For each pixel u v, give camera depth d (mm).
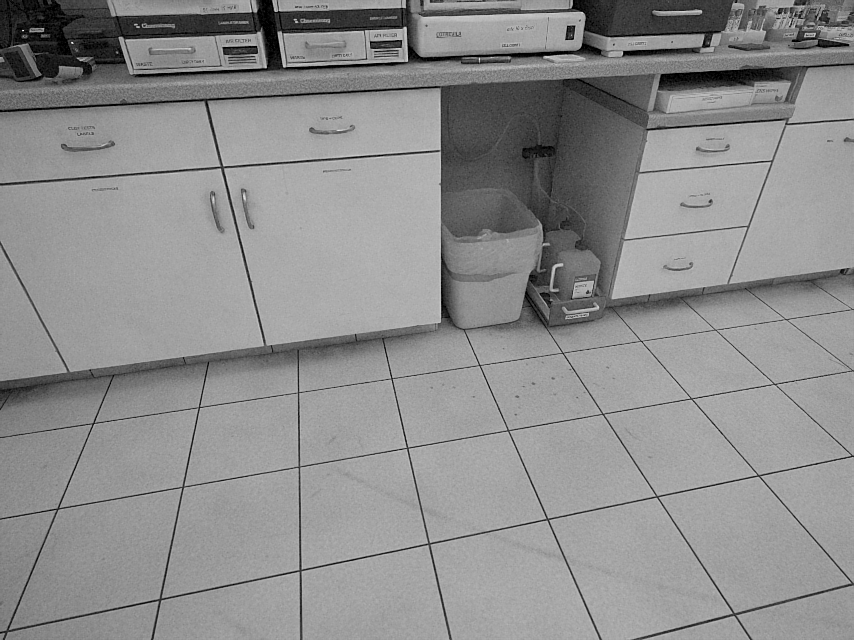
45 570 1213
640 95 1572
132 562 1227
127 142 1282
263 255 1523
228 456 1480
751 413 1603
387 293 1687
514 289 1886
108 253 1424
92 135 1257
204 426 1572
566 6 1477
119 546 1260
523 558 1230
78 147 1238
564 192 2159
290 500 1362
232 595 1164
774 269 1999
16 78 1214
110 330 1552
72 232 1373
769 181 1762
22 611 1139
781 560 1223
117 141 1276
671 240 1814
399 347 1874
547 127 2129
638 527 1294
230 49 1259
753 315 2021
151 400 1663
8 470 1444
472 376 1746
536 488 1388
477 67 1341
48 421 1592
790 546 1251
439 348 1868
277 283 1583
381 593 1166
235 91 1248
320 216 1494
